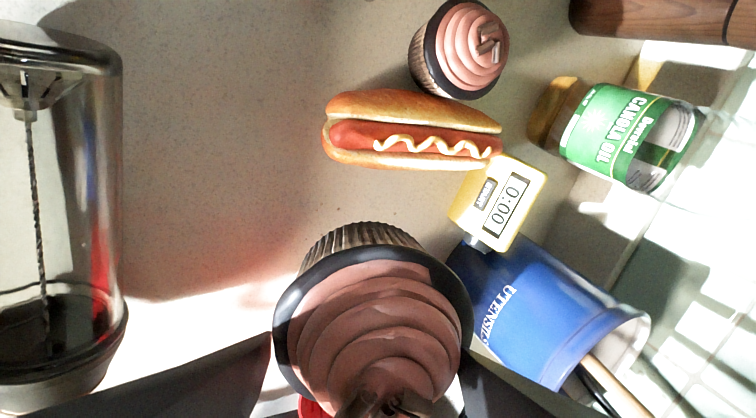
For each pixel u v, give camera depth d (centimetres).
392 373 10.1
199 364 8.9
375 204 34.4
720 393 36.6
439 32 24.9
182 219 26.9
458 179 37.8
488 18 24.1
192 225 27.5
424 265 11.7
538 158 42.0
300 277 11.6
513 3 31.4
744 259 35.4
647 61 40.9
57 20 19.3
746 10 24.4
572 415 8.0
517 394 9.2
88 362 20.9
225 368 8.8
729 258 36.3
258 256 31.2
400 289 11.0
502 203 34.9
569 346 30.7
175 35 21.9
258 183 28.3
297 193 30.2
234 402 9.6
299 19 24.5
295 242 32.3
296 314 11.6
